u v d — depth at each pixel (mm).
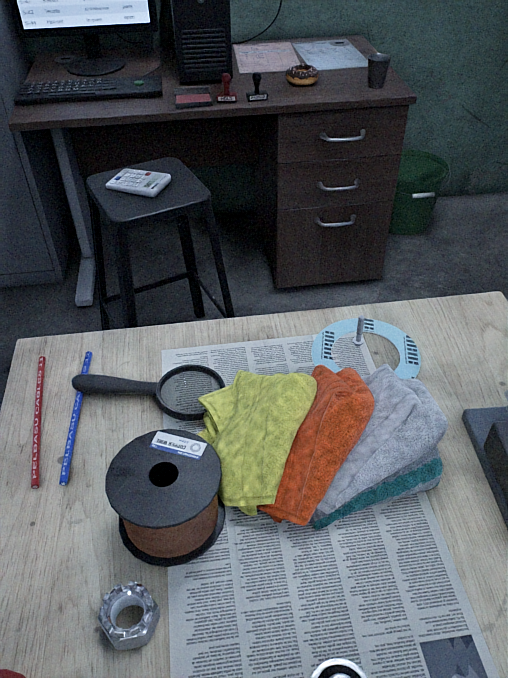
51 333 2094
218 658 504
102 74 1925
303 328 813
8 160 1949
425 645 509
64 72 1953
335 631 519
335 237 2096
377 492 593
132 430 687
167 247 2481
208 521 565
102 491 627
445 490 623
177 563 562
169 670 498
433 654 504
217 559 569
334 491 583
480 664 498
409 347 778
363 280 2297
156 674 496
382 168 1935
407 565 562
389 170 1943
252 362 765
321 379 650
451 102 2447
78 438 679
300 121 1788
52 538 588
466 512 603
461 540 581
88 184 1555
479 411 678
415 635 515
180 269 2365
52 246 2192
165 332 811
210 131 2223
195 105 1715
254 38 2175
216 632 519
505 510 588
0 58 1758
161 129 2192
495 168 2691
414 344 782
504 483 591
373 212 2046
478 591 544
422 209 2429
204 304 2202
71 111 1711
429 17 2208
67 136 2097
